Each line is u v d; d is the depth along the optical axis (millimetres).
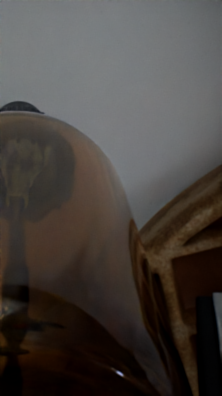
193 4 174
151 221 184
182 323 176
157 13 175
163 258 172
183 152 184
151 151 184
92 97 182
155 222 181
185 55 177
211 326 83
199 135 182
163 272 173
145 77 179
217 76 178
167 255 172
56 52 179
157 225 179
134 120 182
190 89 179
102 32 177
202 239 171
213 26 175
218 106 180
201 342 80
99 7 176
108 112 182
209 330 82
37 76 181
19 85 182
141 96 181
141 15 175
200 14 174
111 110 182
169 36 176
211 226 175
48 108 183
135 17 176
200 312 86
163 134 183
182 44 176
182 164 185
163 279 173
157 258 172
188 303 181
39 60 180
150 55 178
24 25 178
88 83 181
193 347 181
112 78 180
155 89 180
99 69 180
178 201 180
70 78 181
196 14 174
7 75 182
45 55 180
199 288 180
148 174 186
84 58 179
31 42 179
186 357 179
